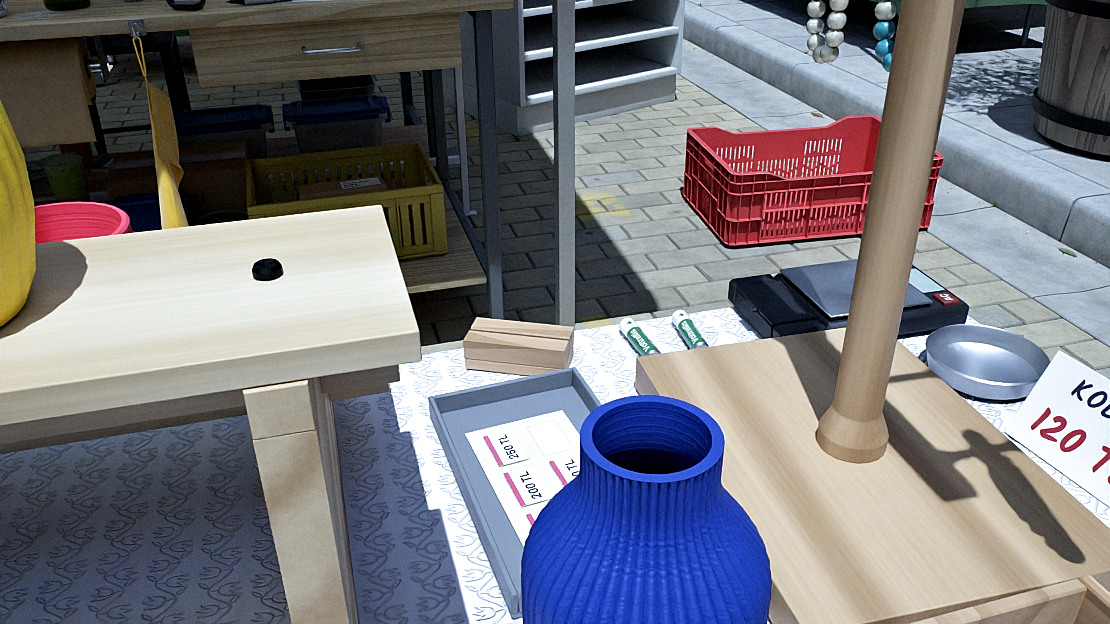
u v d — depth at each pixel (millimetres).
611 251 2422
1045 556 366
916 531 380
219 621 370
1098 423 436
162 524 421
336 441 447
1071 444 444
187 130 2470
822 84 3474
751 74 3994
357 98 2705
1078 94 2608
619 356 545
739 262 2353
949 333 542
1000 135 2849
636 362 503
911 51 336
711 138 2671
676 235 2505
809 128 2720
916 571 360
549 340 523
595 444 241
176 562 400
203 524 421
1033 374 516
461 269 1941
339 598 249
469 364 532
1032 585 353
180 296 234
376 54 1620
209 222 1973
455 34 1641
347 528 409
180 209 1540
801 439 436
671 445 251
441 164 2433
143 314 226
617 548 226
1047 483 406
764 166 2747
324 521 235
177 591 385
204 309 228
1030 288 2210
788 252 2412
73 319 224
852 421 415
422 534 414
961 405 459
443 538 411
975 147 2755
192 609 377
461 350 555
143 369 204
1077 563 363
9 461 464
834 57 468
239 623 369
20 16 1483
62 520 425
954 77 3456
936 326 559
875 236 373
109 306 230
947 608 346
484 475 445
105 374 202
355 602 359
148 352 210
